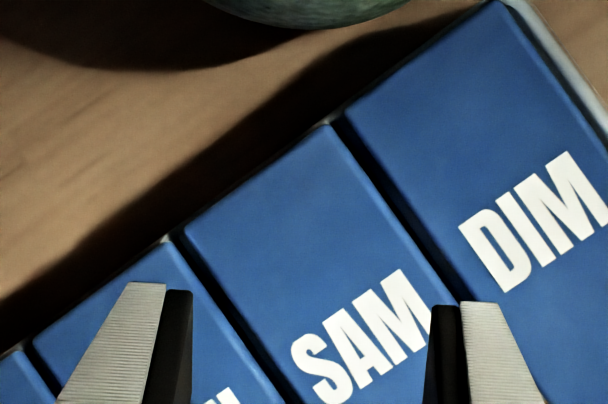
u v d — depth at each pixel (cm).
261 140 25.4
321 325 22.7
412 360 22.4
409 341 22.4
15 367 23.8
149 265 23.2
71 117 26.1
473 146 21.9
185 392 11.0
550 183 21.8
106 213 26.2
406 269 22.3
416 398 22.5
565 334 21.9
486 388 10.2
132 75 25.8
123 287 23.3
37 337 23.7
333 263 22.6
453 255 22.2
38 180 26.4
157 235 26.0
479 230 22.0
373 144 22.2
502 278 22.0
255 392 23.0
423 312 22.3
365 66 24.9
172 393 10.1
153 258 23.1
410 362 22.5
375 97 22.2
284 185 22.6
